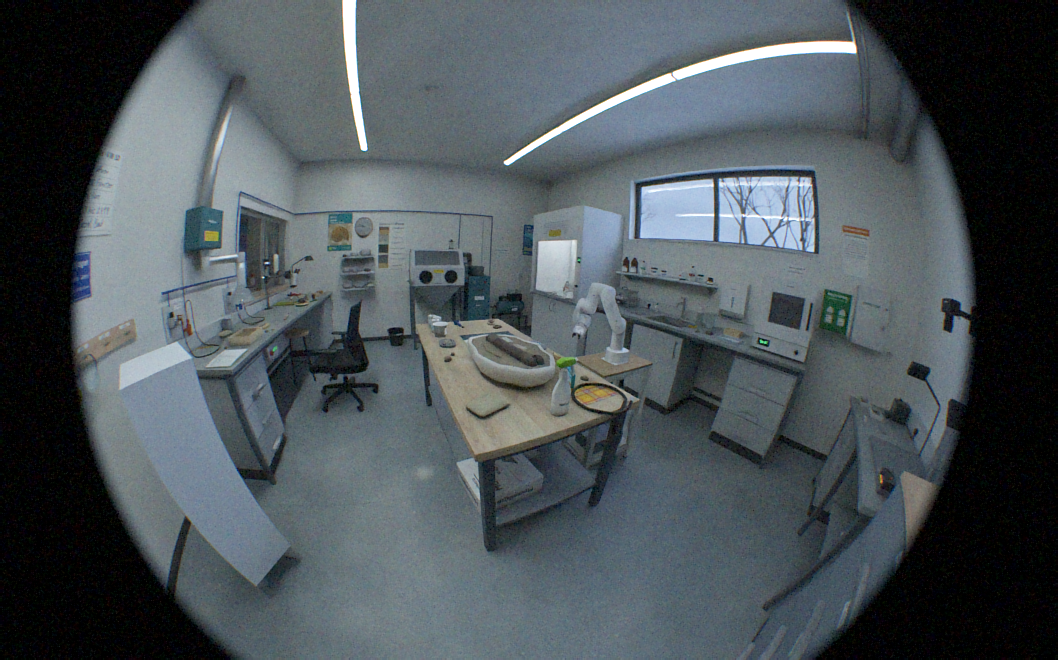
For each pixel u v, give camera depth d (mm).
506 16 913
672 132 2163
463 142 3059
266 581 304
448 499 1305
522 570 871
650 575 760
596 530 1113
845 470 458
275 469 1067
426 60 1311
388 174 3498
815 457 1114
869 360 774
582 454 1610
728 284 2043
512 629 539
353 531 900
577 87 1719
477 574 828
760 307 1499
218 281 1194
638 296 3243
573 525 1162
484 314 4394
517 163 3917
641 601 620
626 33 944
